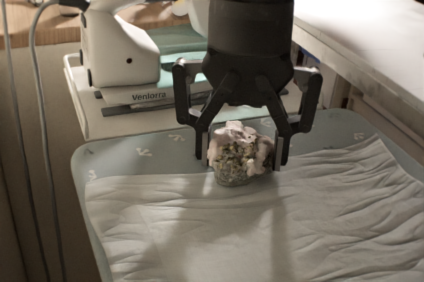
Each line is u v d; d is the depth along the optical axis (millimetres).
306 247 394
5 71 743
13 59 738
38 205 905
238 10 373
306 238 404
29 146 832
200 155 467
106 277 357
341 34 866
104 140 518
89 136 550
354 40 844
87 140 544
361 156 520
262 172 453
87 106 611
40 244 845
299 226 416
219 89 424
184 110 442
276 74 419
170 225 405
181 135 534
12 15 784
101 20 541
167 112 613
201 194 444
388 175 491
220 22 387
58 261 1001
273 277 363
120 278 347
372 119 2406
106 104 619
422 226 424
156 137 526
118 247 374
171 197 436
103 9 557
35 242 950
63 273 777
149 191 441
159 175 463
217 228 406
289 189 462
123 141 514
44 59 759
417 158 2134
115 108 599
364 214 436
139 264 360
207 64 422
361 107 2476
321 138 552
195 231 400
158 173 470
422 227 423
